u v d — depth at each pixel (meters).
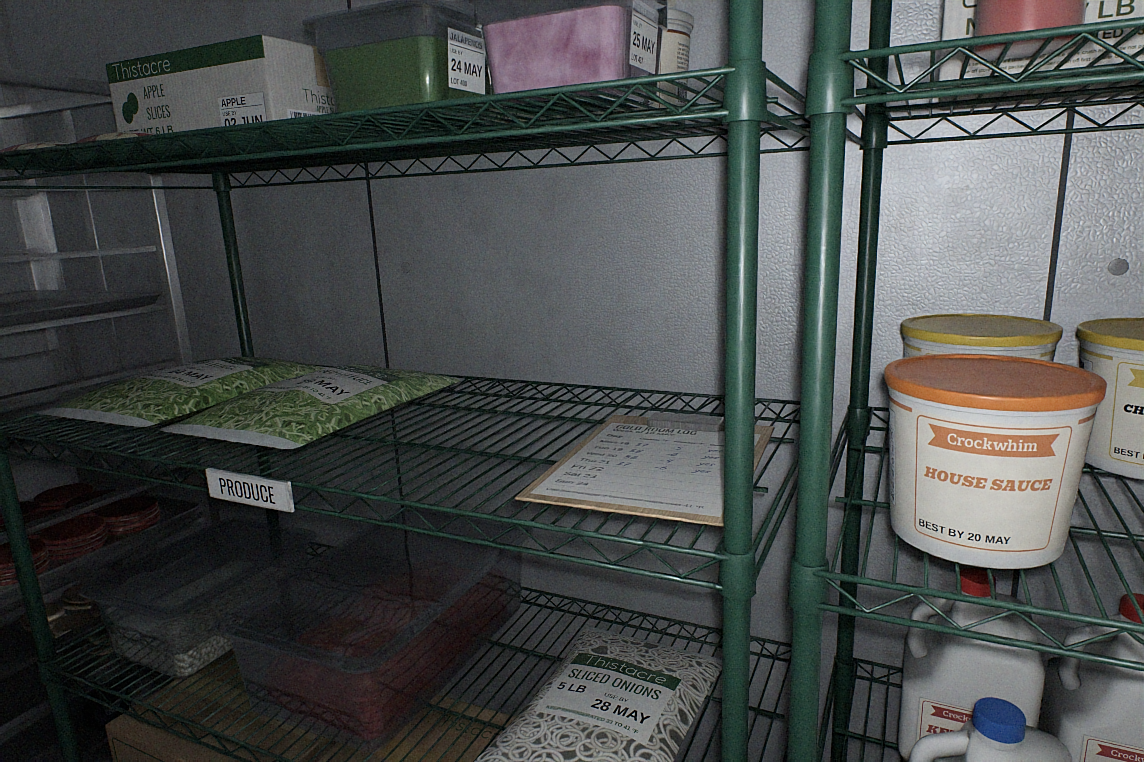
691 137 1.096
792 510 1.167
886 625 1.146
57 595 1.838
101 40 1.589
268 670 1.097
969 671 0.867
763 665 1.256
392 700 1.040
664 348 1.196
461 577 1.324
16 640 1.661
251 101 1.068
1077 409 0.547
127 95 1.177
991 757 0.659
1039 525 0.575
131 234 1.699
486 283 1.313
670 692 1.028
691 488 0.770
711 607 1.273
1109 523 0.980
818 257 0.543
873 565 1.132
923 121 0.962
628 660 1.103
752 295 0.576
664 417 0.987
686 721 1.004
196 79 1.105
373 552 1.604
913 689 0.905
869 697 1.064
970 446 0.568
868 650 1.168
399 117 0.746
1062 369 0.628
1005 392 0.565
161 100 1.147
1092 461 0.795
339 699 1.015
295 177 1.413
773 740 1.283
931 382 0.603
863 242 0.985
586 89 0.587
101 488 1.849
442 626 1.170
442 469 1.462
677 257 1.150
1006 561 0.585
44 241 1.833
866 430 0.950
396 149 1.093
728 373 0.597
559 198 1.213
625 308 1.209
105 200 1.710
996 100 0.759
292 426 0.971
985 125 0.913
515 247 1.270
